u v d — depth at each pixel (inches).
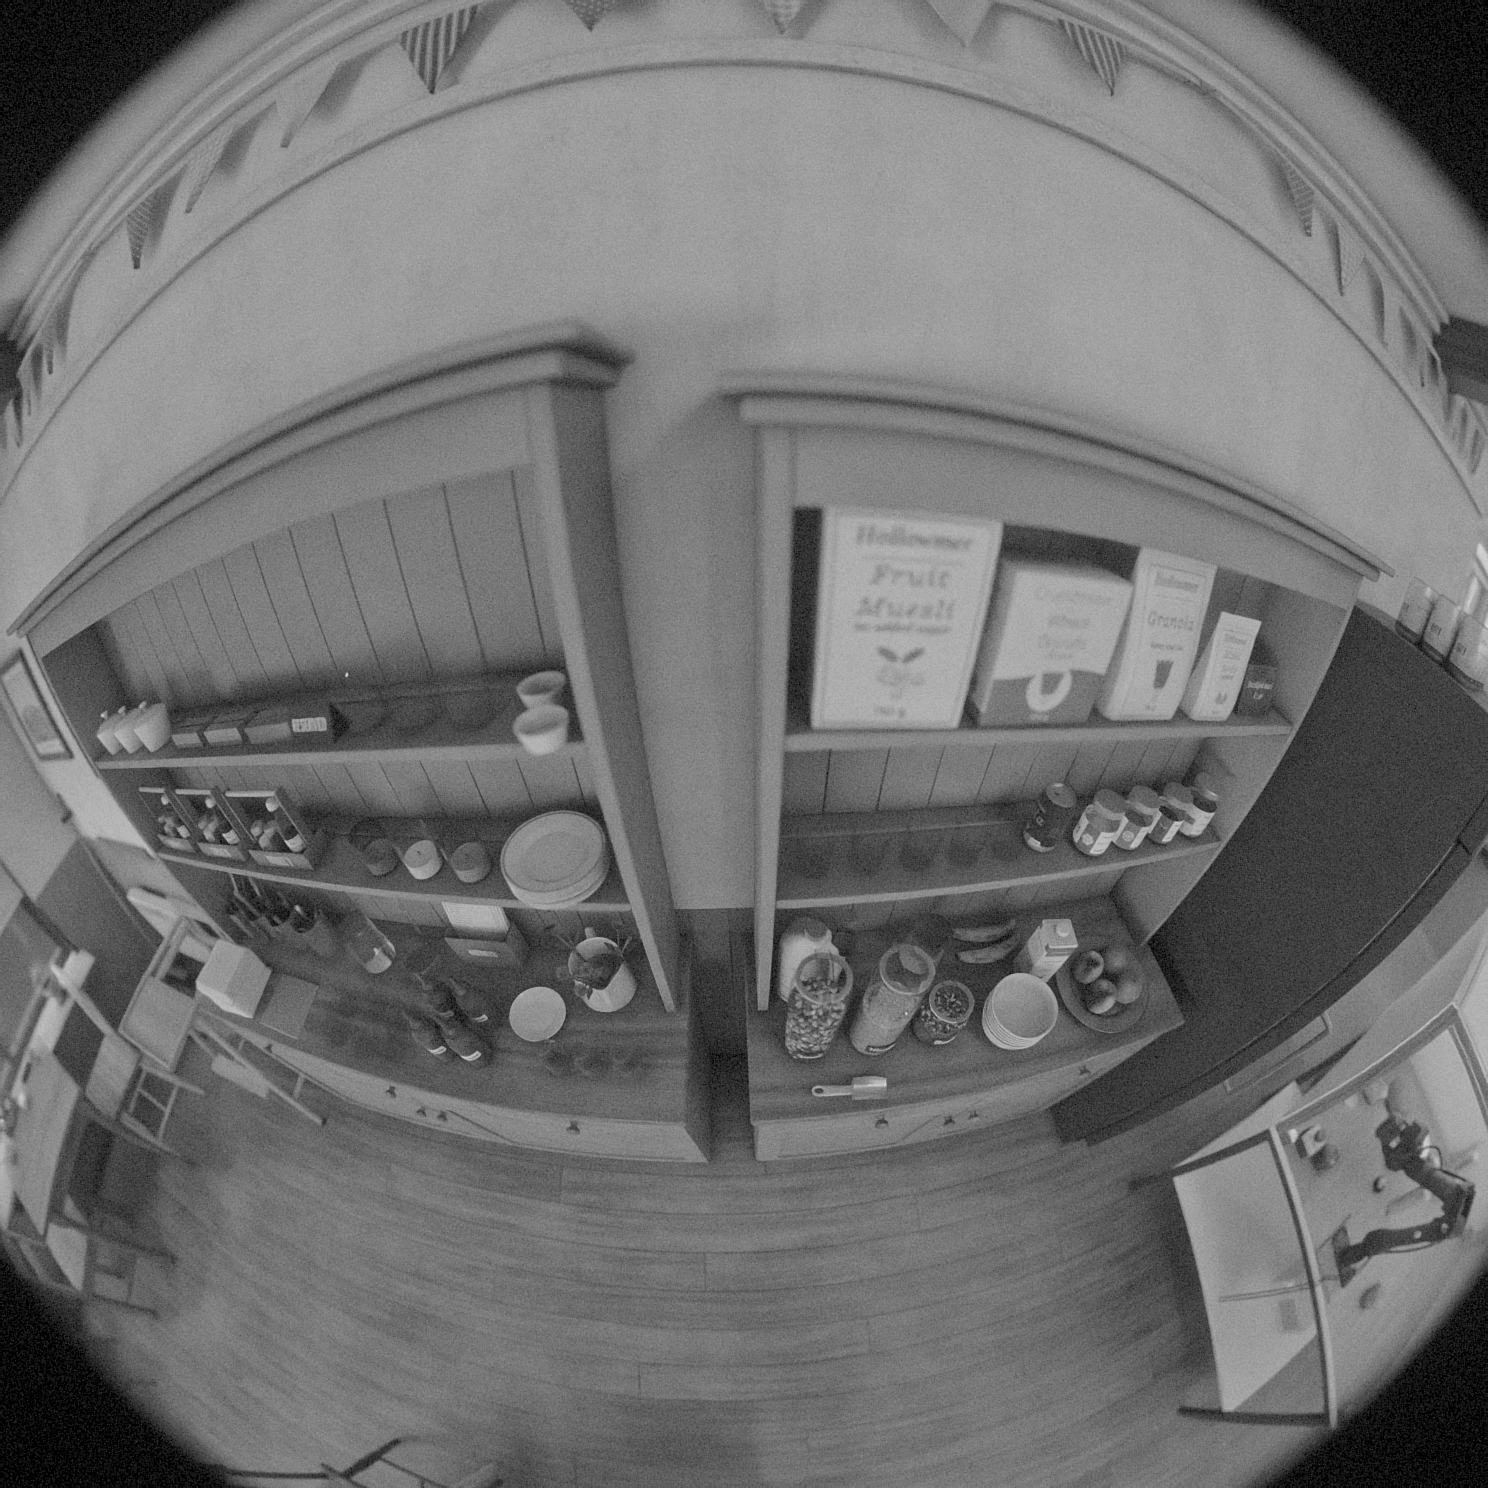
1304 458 17.07
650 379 18.37
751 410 12.46
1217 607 24.35
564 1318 32.47
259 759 20.50
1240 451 18.15
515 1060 33.05
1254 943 27.01
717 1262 40.97
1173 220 10.15
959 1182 47.46
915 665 19.64
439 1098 32.52
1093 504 14.79
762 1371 28.32
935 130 10.01
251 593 21.07
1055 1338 25.28
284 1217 31.25
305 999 33.48
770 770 21.94
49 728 23.45
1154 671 20.29
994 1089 31.03
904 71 7.49
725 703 29.14
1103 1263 32.23
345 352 14.81
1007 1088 33.66
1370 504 17.28
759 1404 24.26
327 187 8.19
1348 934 17.32
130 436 12.06
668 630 26.18
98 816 34.63
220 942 31.74
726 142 11.10
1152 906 37.35
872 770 31.80
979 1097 34.23
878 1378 26.23
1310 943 20.91
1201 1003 31.91
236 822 27.12
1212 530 14.80
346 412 10.73
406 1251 34.81
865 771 31.82
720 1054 65.37
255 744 21.09
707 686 28.40
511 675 25.91
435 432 12.63
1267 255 8.95
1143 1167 41.94
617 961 37.30
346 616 23.13
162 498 9.66
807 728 21.59
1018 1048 30.95
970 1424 17.67
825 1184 49.47
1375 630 15.70
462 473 13.65
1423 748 12.18
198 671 23.56
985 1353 26.38
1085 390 17.89
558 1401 21.98
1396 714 14.51
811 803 33.35
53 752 25.85
